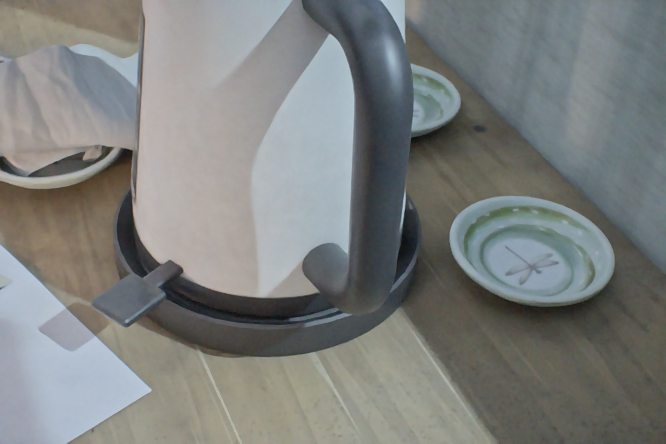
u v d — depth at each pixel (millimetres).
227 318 494
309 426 463
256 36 409
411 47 781
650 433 472
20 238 561
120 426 456
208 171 450
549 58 644
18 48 740
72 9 798
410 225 561
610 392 492
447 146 667
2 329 500
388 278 416
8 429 449
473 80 743
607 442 466
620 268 572
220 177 450
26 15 784
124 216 551
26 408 460
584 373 502
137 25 782
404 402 478
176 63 432
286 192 451
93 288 531
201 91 430
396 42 363
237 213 458
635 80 569
